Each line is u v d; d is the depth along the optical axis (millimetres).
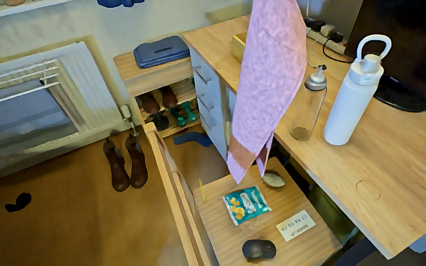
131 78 1284
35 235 1336
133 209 1400
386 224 537
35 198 1495
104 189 1504
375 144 685
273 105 480
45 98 1121
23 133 1175
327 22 1121
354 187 601
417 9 670
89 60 1308
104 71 1490
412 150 663
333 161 657
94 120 1565
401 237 517
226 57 1052
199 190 950
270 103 480
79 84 1370
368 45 835
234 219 856
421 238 1088
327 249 775
